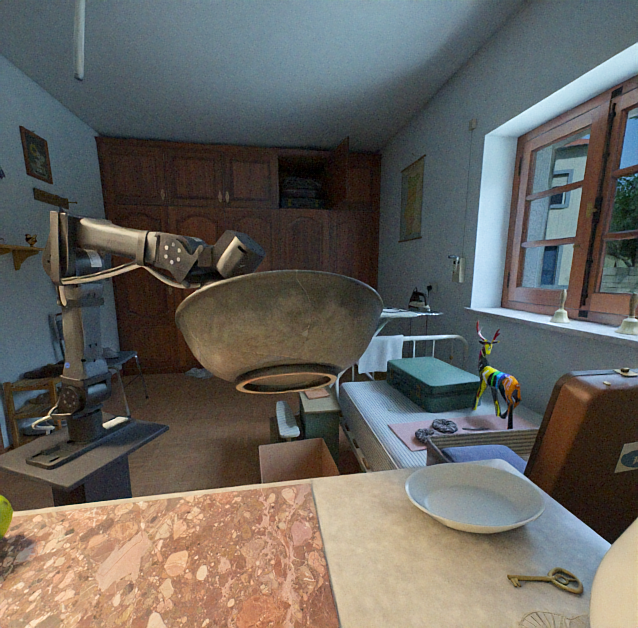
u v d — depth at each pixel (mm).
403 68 2165
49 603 292
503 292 2117
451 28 1818
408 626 274
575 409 548
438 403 1526
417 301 2380
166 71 2202
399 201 3180
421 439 1244
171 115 2820
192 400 2900
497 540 360
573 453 569
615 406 538
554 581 310
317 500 422
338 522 385
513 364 1761
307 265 3691
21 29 1825
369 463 1407
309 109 2709
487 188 1995
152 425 753
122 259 3372
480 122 1978
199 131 3141
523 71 1654
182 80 2302
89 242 561
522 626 274
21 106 2207
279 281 250
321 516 394
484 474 442
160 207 3342
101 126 3051
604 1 1255
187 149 3295
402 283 3168
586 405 532
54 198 2465
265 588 304
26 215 2210
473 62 2034
